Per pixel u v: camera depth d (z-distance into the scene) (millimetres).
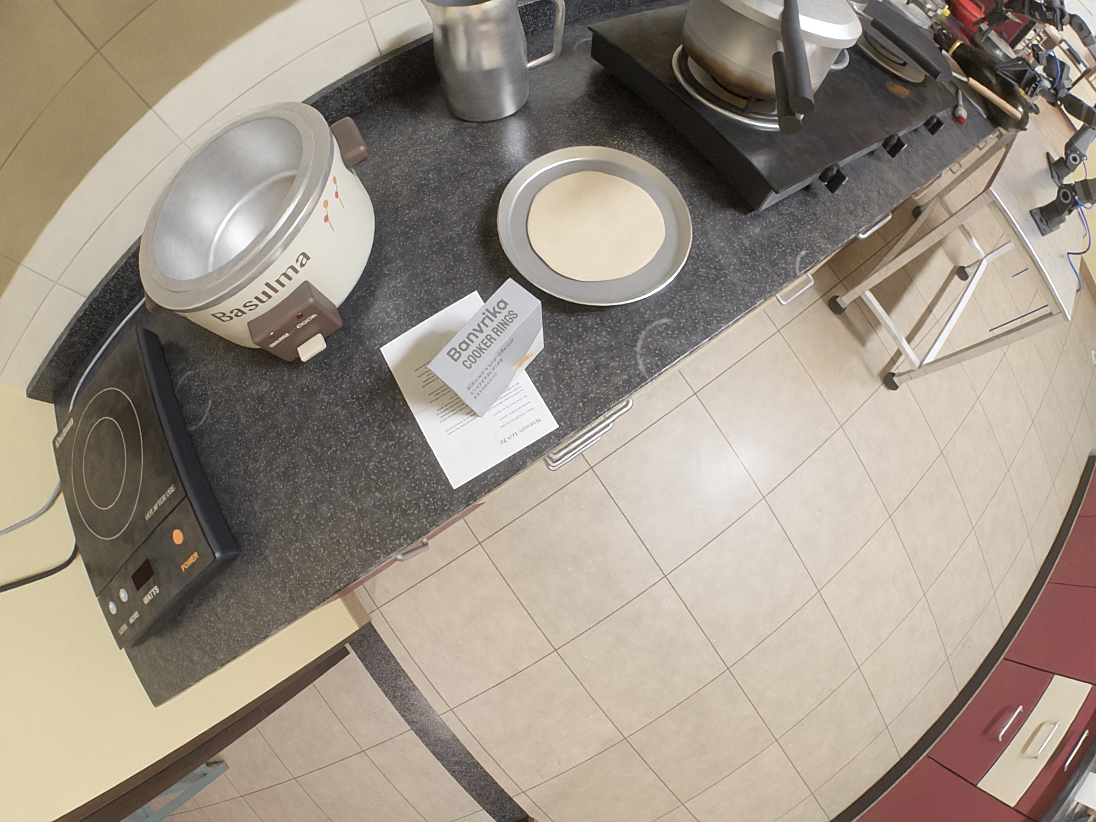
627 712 1189
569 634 1232
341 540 440
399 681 1203
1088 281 1435
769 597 1241
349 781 1135
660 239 463
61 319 400
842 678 1185
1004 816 461
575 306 478
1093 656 582
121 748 290
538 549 1272
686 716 1183
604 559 1266
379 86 504
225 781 1103
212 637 418
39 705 204
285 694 829
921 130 544
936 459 1300
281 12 314
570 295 455
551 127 519
